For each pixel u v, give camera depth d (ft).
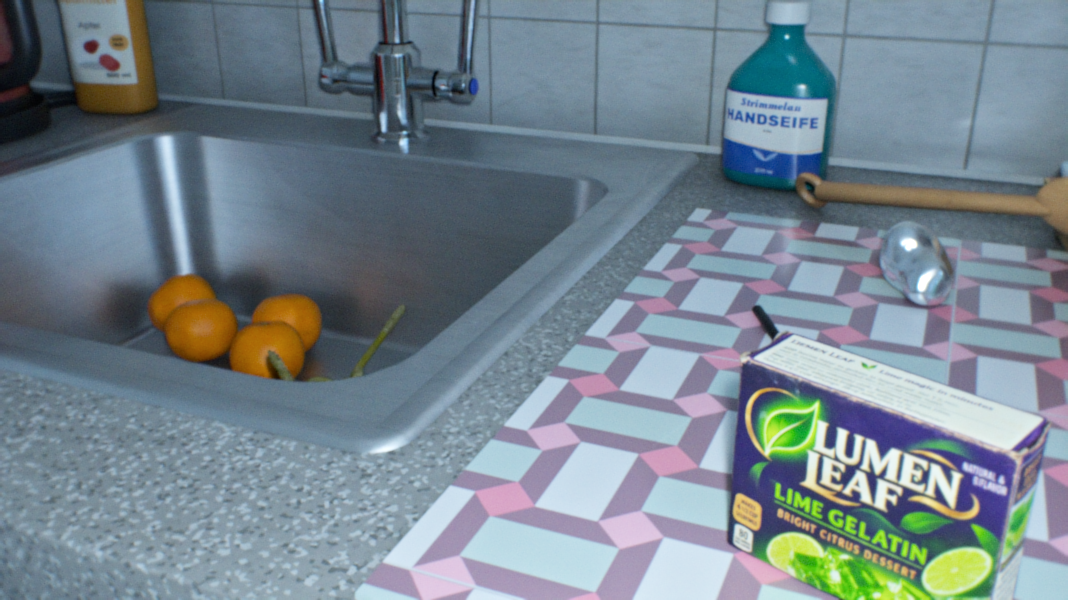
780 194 2.396
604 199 2.339
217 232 3.057
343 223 2.864
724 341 1.625
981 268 1.919
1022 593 1.054
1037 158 2.445
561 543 1.136
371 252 2.856
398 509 1.213
